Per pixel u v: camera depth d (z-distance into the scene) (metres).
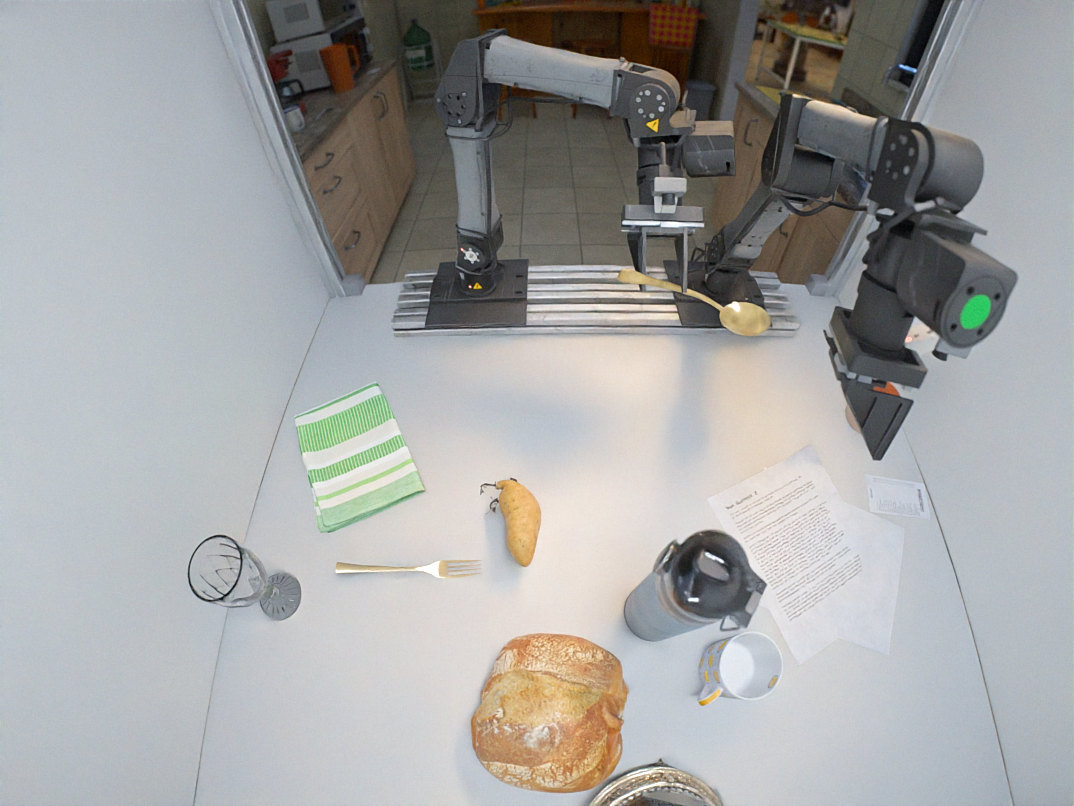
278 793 0.399
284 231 0.726
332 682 0.493
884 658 0.458
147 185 0.398
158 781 0.336
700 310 0.791
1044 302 0.367
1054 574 0.336
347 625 0.539
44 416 0.288
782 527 0.590
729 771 0.408
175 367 0.478
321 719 0.462
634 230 0.530
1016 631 0.375
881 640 0.472
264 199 0.651
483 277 0.787
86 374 0.339
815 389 0.732
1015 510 0.411
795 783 0.385
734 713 0.450
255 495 0.651
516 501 0.568
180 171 0.449
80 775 0.248
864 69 1.449
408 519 0.631
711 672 0.442
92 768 0.263
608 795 0.383
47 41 0.228
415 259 2.339
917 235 0.240
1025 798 0.288
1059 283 0.342
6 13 0.185
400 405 0.751
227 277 0.578
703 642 0.509
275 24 1.557
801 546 0.570
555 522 0.621
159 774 0.341
